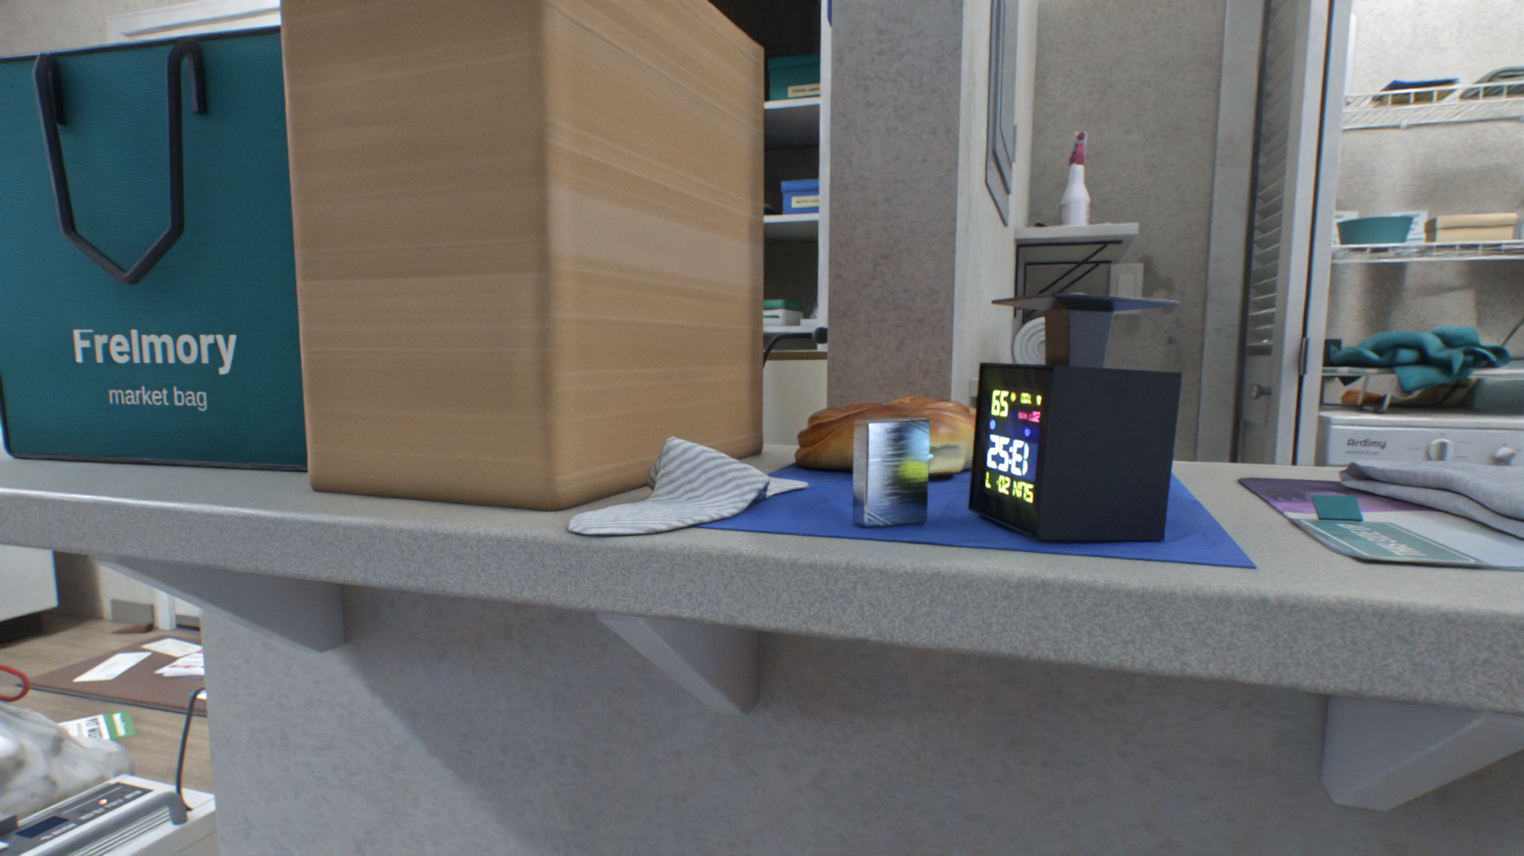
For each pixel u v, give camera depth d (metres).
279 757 0.901
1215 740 0.605
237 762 0.922
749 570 0.389
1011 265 1.480
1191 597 0.331
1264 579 0.340
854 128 0.744
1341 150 2.723
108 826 0.935
